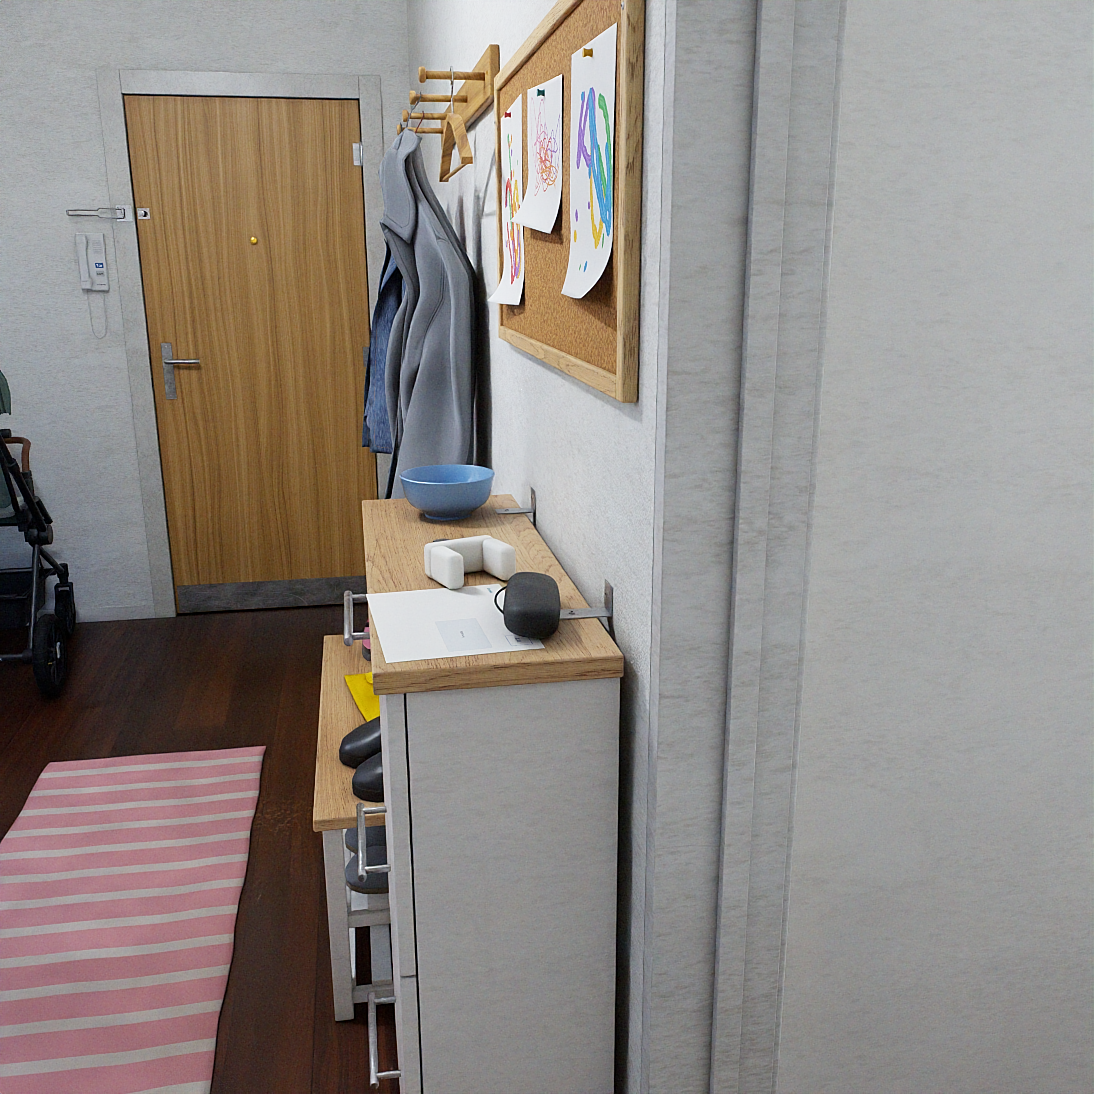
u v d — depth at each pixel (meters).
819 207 0.917
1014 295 1.143
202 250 4.087
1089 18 1.079
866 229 1.095
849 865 1.301
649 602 1.027
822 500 1.166
